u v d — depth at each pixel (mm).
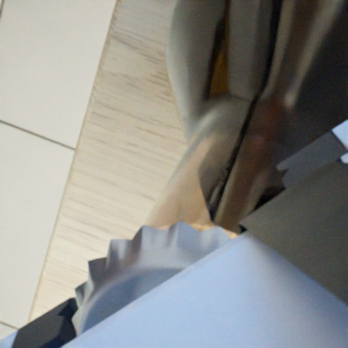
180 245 112
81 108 1235
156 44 375
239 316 70
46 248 1345
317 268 52
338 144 124
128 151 399
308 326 62
